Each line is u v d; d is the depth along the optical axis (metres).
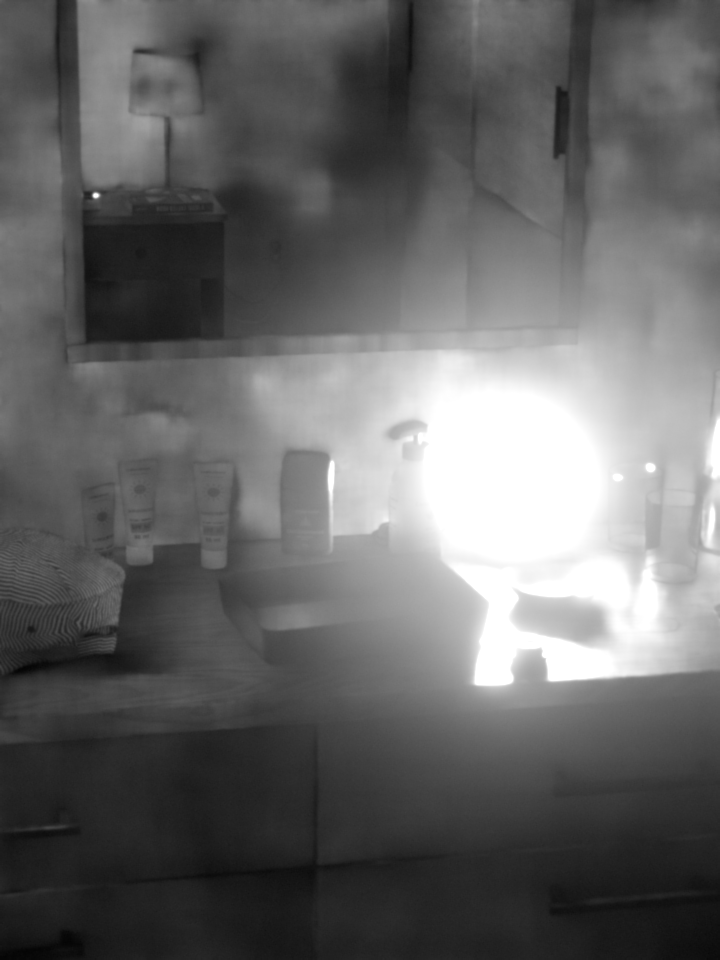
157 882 2.309
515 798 2.364
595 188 2.708
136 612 2.486
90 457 2.678
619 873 2.415
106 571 2.320
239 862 2.321
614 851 2.406
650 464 2.828
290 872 2.336
